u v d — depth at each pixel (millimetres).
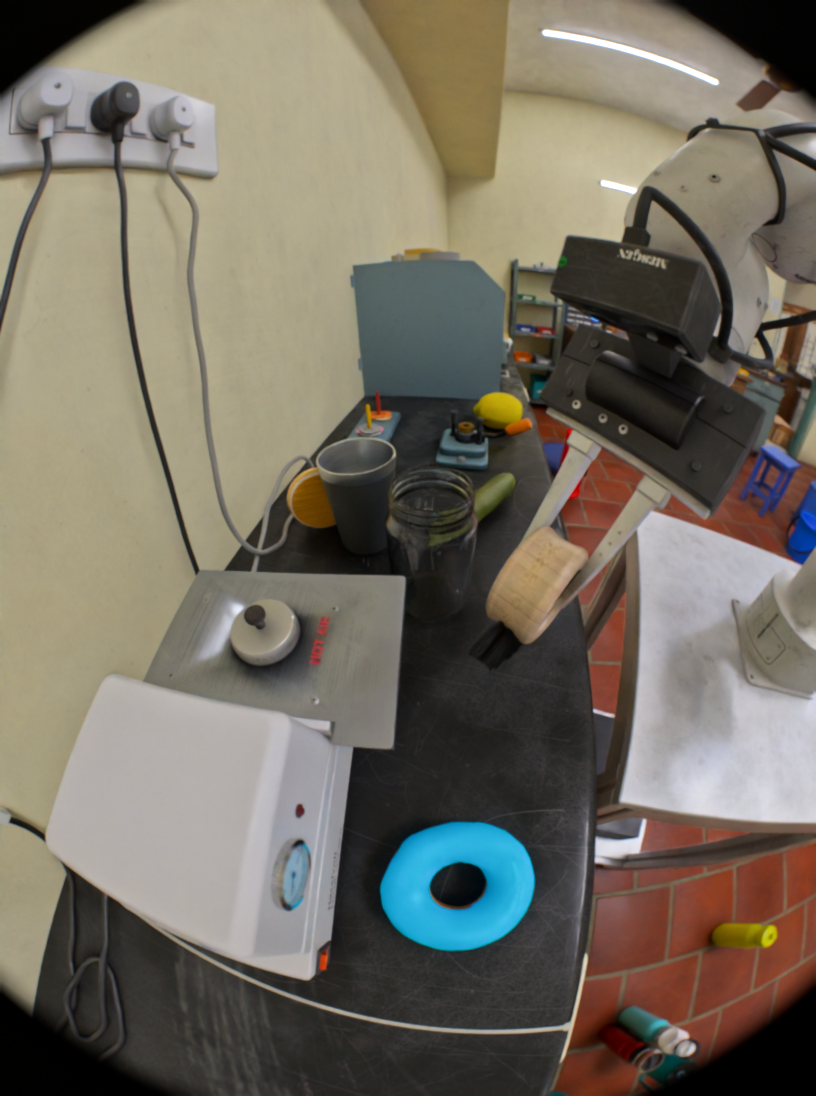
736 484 1995
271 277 384
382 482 348
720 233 79
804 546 1260
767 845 185
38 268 101
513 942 125
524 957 114
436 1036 68
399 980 108
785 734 183
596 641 1173
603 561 196
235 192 253
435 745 249
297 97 239
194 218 195
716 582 347
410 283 649
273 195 317
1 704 118
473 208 2035
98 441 208
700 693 247
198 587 262
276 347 444
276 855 99
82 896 105
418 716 269
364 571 396
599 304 107
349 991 99
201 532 358
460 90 632
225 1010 69
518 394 848
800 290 2634
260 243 336
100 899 111
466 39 297
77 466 191
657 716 241
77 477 193
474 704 274
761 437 2226
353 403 794
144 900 63
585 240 100
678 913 404
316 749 160
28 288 102
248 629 216
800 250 65
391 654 215
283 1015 76
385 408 780
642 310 93
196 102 119
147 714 128
